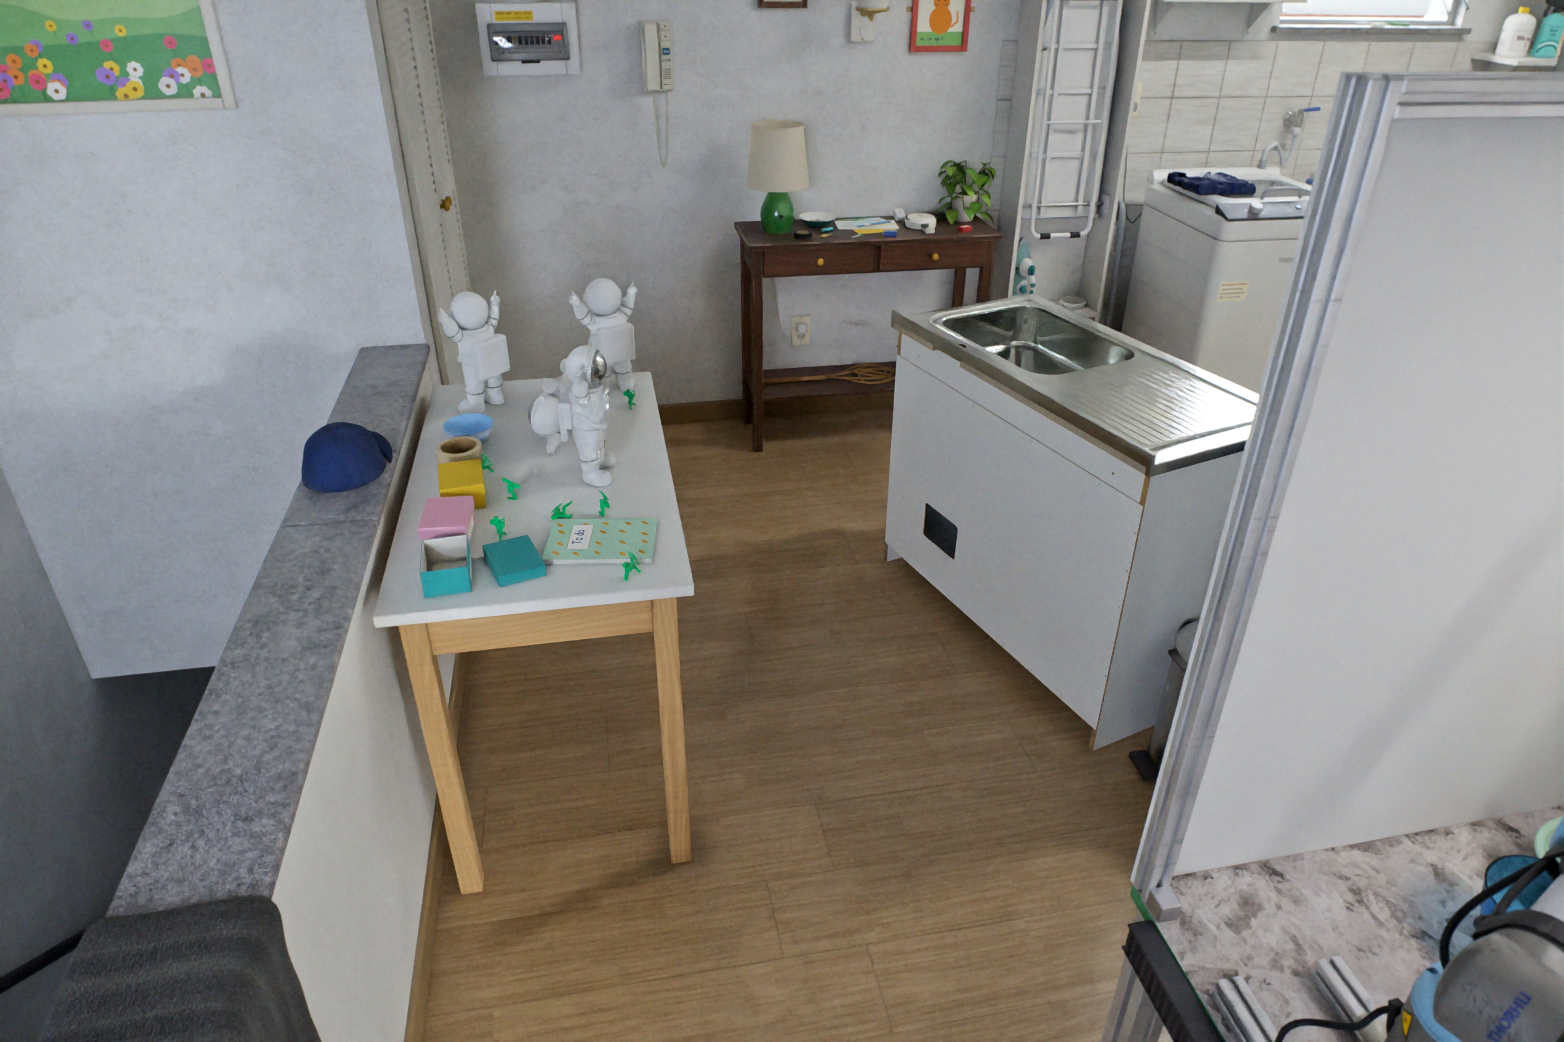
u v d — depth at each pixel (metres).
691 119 3.534
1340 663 1.115
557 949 2.005
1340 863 1.269
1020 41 3.587
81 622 2.843
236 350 2.556
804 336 4.020
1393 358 0.921
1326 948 1.162
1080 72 3.621
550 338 3.826
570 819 2.296
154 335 2.499
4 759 2.483
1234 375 3.718
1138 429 2.235
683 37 3.398
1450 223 0.861
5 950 2.409
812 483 3.675
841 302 3.983
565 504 2.002
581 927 2.050
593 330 2.420
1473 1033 0.660
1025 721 2.595
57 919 2.641
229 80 2.244
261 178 2.372
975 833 2.275
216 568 2.842
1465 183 0.844
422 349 2.598
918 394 2.839
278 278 2.491
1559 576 1.118
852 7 3.439
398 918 1.796
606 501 1.992
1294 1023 0.968
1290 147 3.955
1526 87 0.778
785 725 2.573
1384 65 3.921
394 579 1.805
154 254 2.407
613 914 2.078
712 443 3.944
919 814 2.322
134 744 3.154
